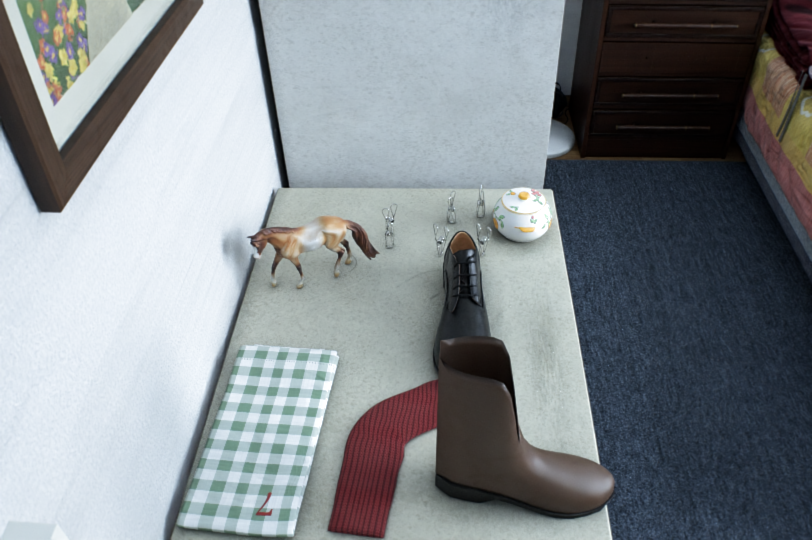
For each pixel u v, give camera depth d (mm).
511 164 1545
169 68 954
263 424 1058
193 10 971
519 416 1075
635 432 1917
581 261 2444
